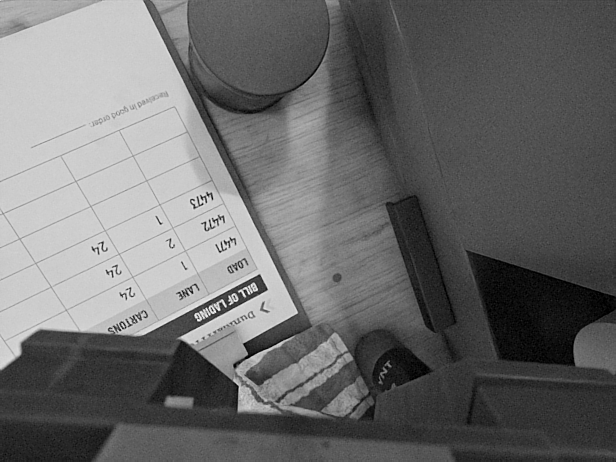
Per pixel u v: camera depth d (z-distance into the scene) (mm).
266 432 53
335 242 381
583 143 183
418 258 353
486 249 284
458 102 250
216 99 321
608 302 434
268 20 246
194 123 333
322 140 365
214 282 354
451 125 265
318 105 360
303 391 373
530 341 417
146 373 68
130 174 326
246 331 368
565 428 63
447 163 286
